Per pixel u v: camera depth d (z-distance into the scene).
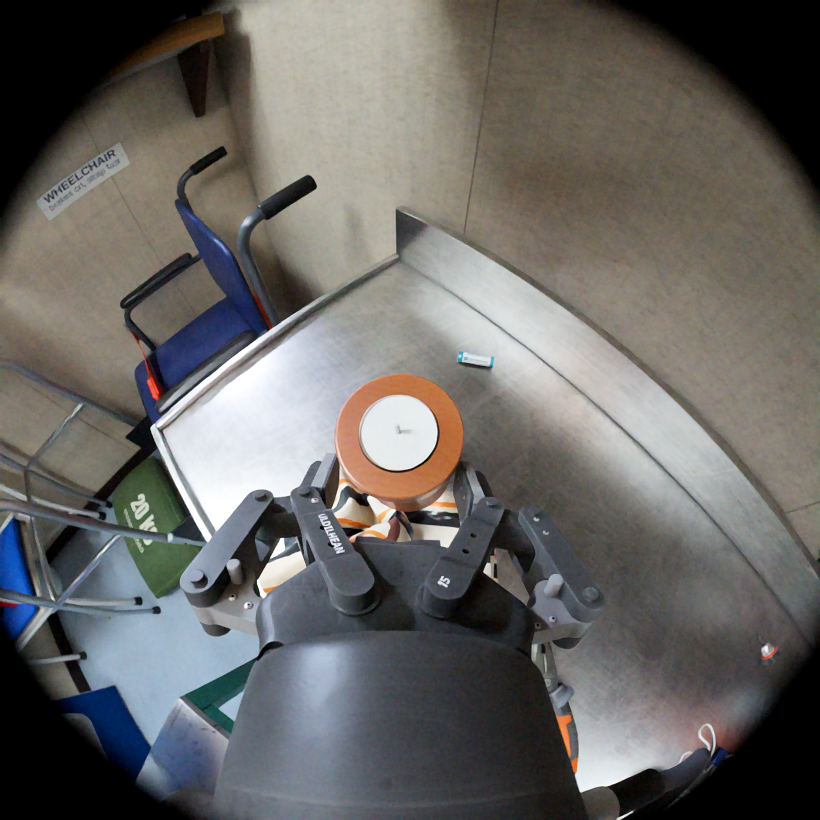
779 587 0.257
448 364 0.426
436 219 0.426
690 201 0.178
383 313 0.464
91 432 0.841
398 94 0.292
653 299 0.271
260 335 0.606
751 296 0.181
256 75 0.396
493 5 0.142
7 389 0.481
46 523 0.787
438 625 0.077
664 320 0.275
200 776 0.201
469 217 0.382
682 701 0.225
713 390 0.268
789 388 0.186
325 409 0.392
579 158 0.227
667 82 0.118
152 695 0.709
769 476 0.245
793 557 0.224
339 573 0.082
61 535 0.877
